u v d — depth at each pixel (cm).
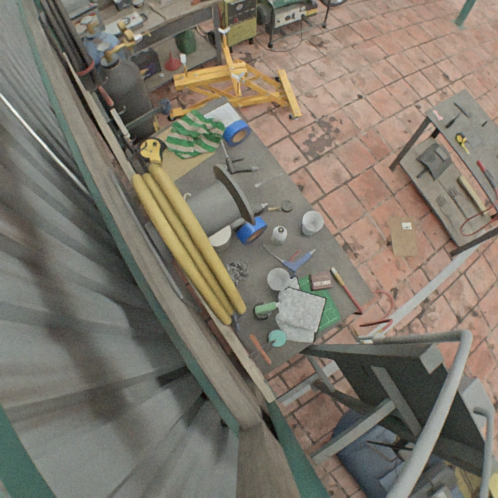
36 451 26.0
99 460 33.8
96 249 102.6
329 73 290.1
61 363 41.4
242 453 26.9
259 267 159.8
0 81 77.1
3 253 45.7
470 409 56.3
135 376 67.6
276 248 162.0
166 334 132.9
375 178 264.2
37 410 31.0
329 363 230.3
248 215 44.4
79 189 129.7
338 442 79.3
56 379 37.4
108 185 40.8
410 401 80.3
